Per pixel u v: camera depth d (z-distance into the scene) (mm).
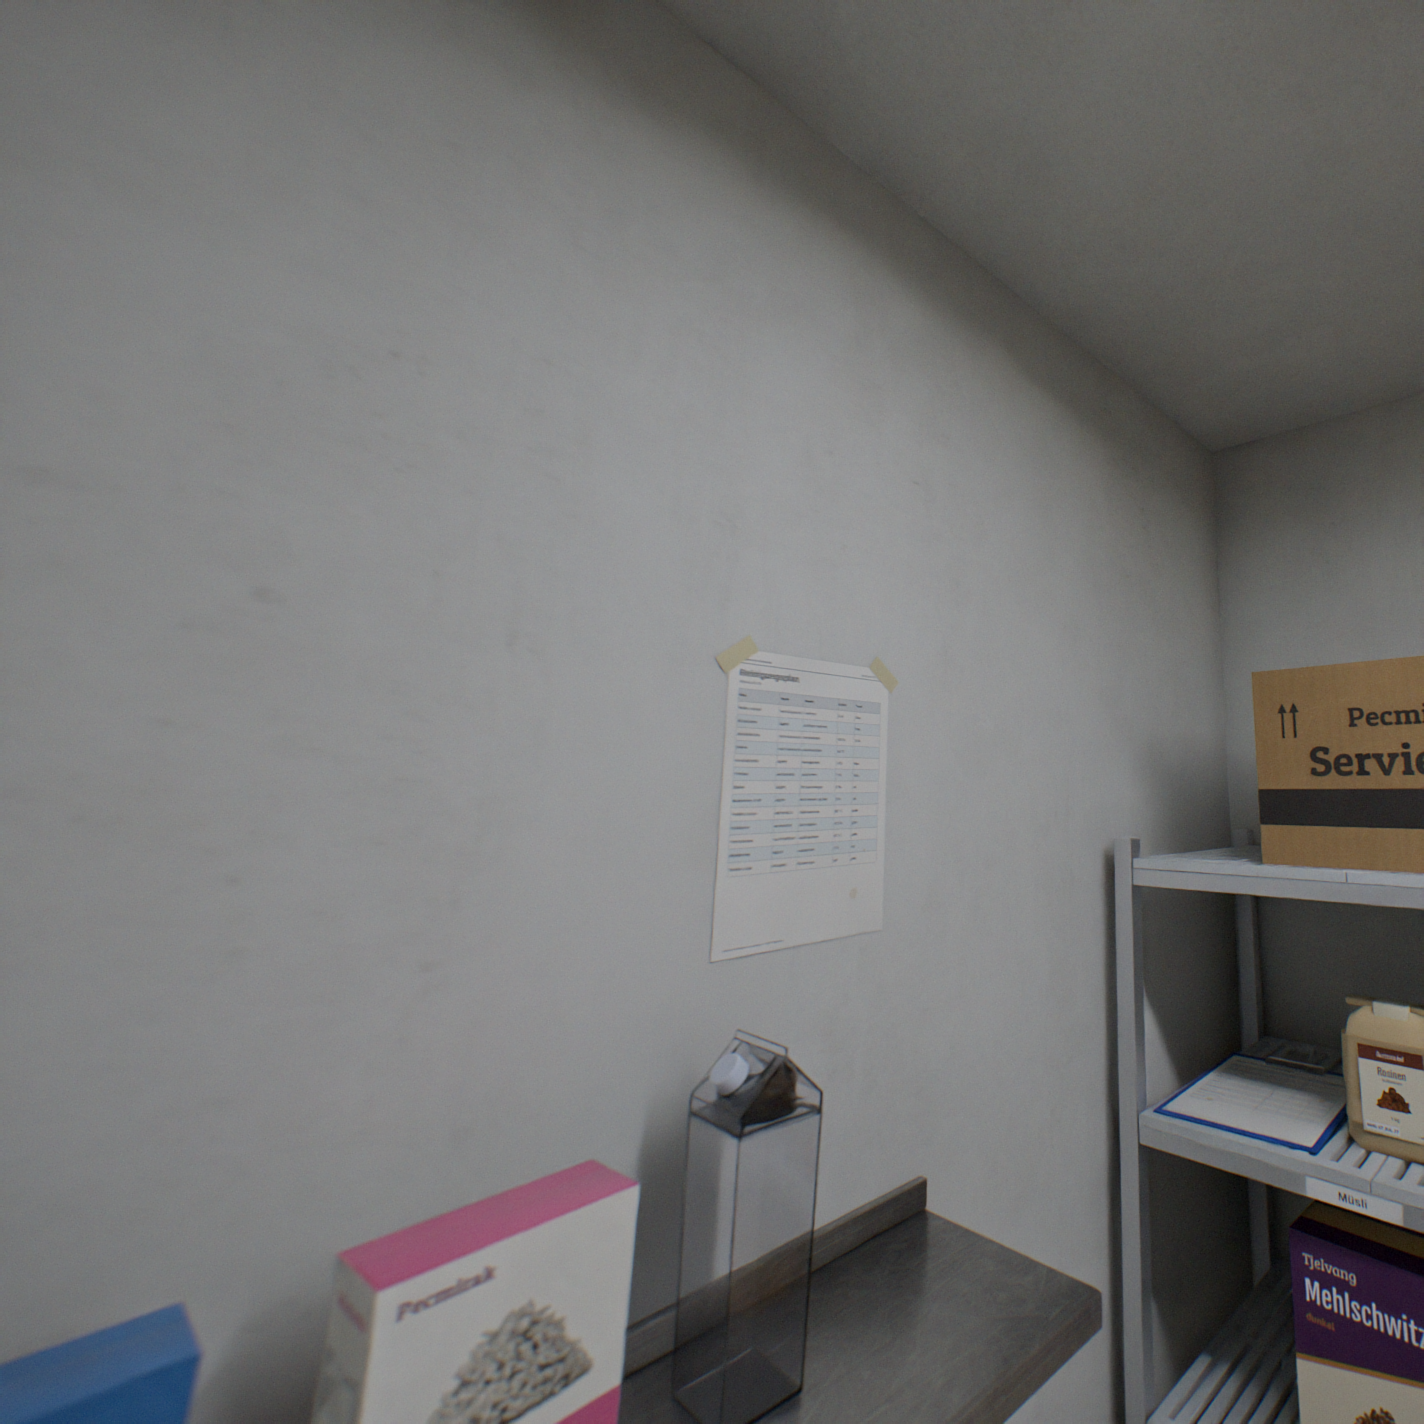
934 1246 784
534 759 617
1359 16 799
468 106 638
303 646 517
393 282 582
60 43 464
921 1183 856
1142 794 1362
